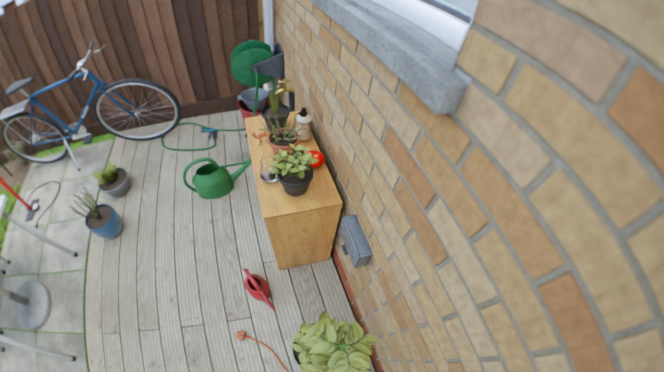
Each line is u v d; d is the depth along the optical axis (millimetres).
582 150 212
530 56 244
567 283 242
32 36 1137
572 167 228
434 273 542
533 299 294
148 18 1493
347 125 871
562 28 189
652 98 125
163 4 1449
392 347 866
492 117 325
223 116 2337
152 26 1553
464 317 452
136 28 1517
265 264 1494
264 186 1045
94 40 1437
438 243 512
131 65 1727
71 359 907
